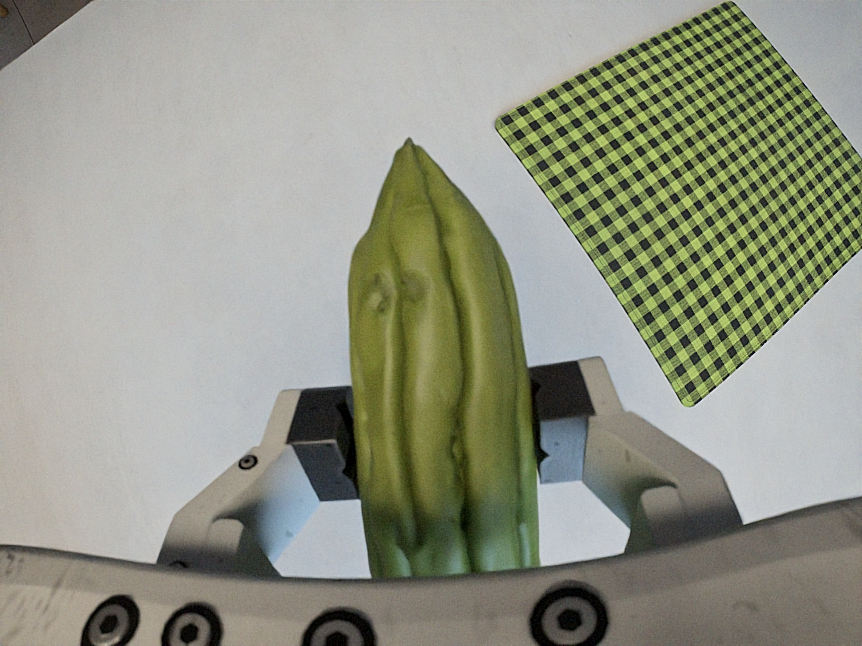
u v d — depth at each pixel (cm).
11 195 47.7
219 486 7.5
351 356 8.3
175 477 42.0
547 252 42.3
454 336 7.5
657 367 40.3
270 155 45.3
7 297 46.0
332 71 46.1
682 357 39.9
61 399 43.8
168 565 6.2
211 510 7.0
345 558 40.0
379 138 44.7
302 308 43.1
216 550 6.4
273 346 42.9
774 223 40.7
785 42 43.4
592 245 41.7
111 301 44.7
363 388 8.2
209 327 43.5
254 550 6.9
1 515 42.7
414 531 7.8
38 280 45.8
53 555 5.6
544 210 42.8
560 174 42.7
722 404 39.4
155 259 44.8
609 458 7.6
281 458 8.1
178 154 46.2
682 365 39.8
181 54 48.0
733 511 5.5
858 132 41.5
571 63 44.5
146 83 47.9
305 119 45.5
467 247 7.6
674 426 39.5
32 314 45.4
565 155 42.9
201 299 43.9
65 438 43.2
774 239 40.5
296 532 8.7
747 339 39.5
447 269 7.7
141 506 41.8
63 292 45.3
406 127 44.7
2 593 5.0
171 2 49.4
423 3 46.5
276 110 45.9
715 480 6.0
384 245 7.8
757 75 42.7
